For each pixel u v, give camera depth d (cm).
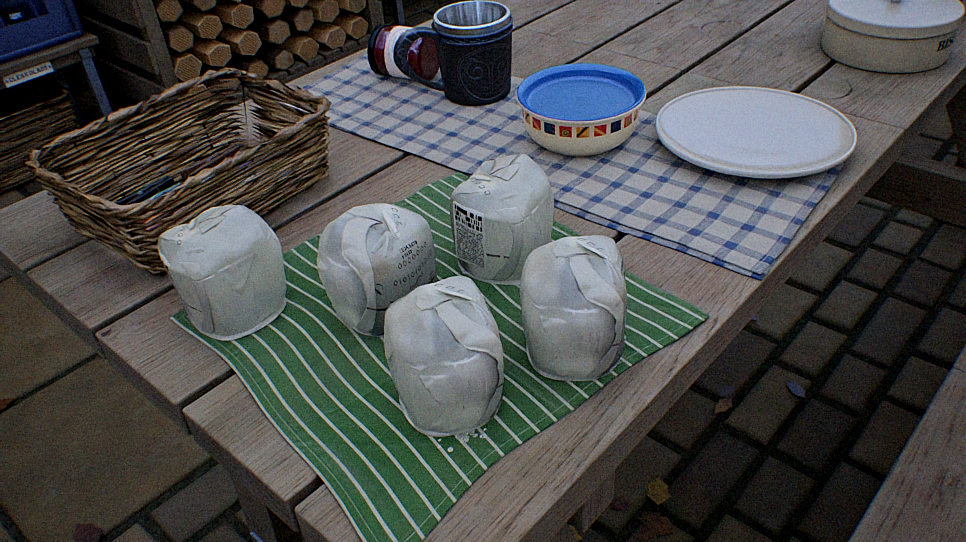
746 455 145.4
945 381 97.0
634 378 60.7
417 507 52.3
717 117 90.5
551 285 55.8
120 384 170.1
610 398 59.2
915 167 143.0
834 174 81.1
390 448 56.6
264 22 265.5
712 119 90.2
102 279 74.9
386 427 58.2
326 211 81.9
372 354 64.4
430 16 333.8
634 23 117.6
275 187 80.5
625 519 136.4
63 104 239.3
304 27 274.2
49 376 173.5
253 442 58.0
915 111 91.2
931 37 95.8
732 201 78.5
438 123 95.4
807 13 116.4
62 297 73.1
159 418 161.5
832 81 98.5
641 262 72.0
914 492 84.8
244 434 58.6
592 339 56.7
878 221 200.3
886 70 98.9
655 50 109.2
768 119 89.6
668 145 83.4
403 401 56.5
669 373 60.9
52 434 159.9
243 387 62.5
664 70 103.9
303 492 54.9
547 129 84.0
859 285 182.2
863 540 80.7
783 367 163.3
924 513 82.8
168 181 85.5
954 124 139.2
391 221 63.4
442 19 97.5
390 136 93.3
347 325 67.5
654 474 143.4
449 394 53.4
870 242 194.7
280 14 263.2
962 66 99.6
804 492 138.8
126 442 156.9
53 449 156.7
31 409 165.8
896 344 165.8
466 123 95.0
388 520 51.7
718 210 77.4
